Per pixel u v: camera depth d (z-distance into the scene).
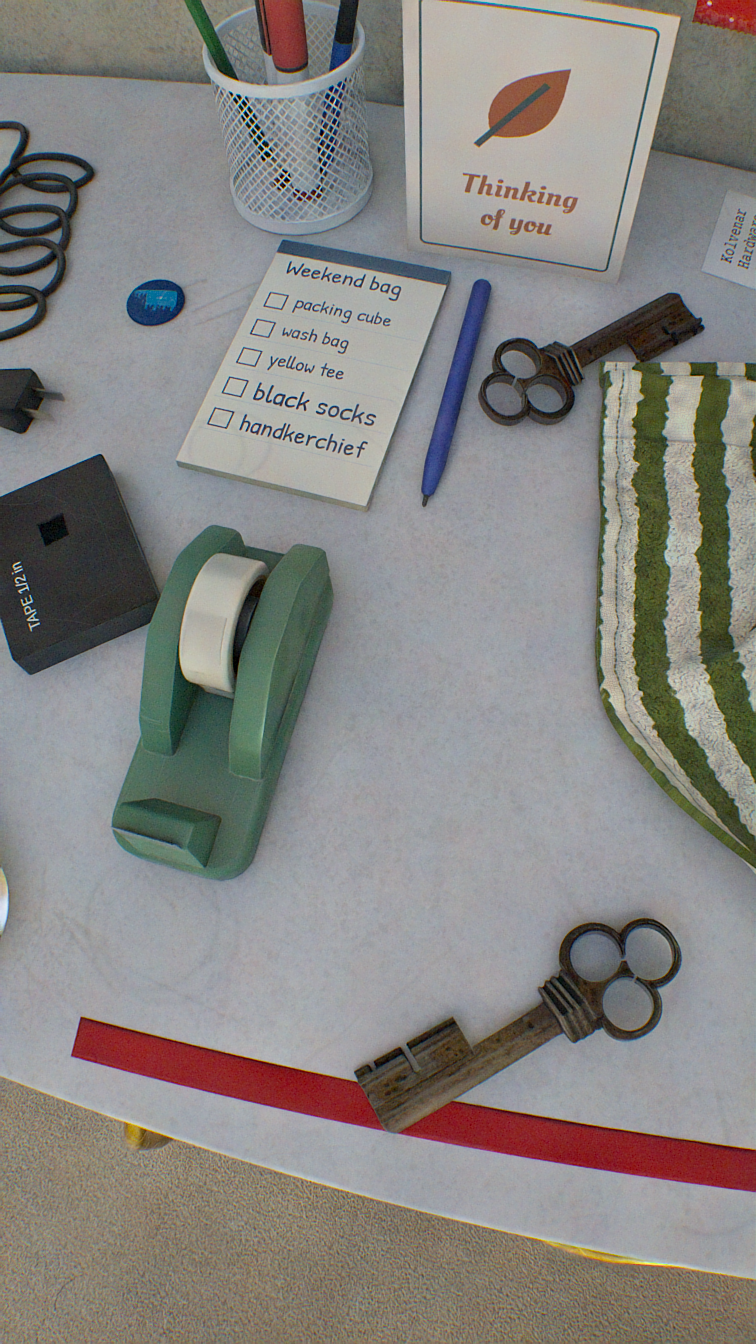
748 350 0.460
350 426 0.439
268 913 0.360
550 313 0.471
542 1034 0.330
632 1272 1.037
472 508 0.427
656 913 0.355
